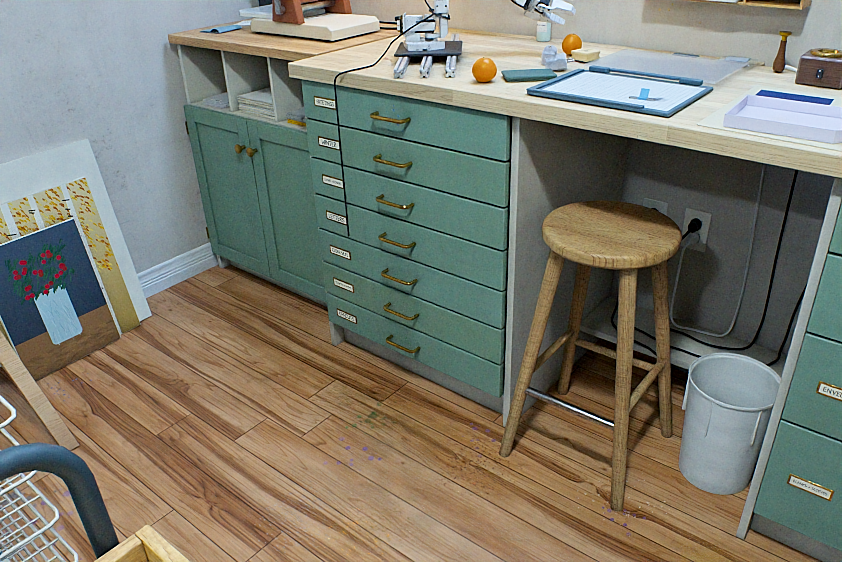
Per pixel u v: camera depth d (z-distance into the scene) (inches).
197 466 66.99
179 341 86.36
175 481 65.30
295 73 67.39
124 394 77.27
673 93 51.49
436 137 59.88
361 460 67.07
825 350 45.57
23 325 78.16
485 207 59.55
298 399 75.59
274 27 80.82
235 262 98.41
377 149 65.07
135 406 75.35
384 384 77.41
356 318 77.95
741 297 72.42
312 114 68.93
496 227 59.67
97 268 84.84
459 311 66.84
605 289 80.31
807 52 54.41
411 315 71.67
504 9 77.09
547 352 65.13
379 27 80.93
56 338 81.10
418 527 59.66
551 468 65.22
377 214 68.76
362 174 67.79
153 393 77.29
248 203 90.71
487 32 78.46
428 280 67.87
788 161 41.93
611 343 82.76
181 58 88.13
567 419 71.19
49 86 78.36
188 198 97.58
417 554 57.17
